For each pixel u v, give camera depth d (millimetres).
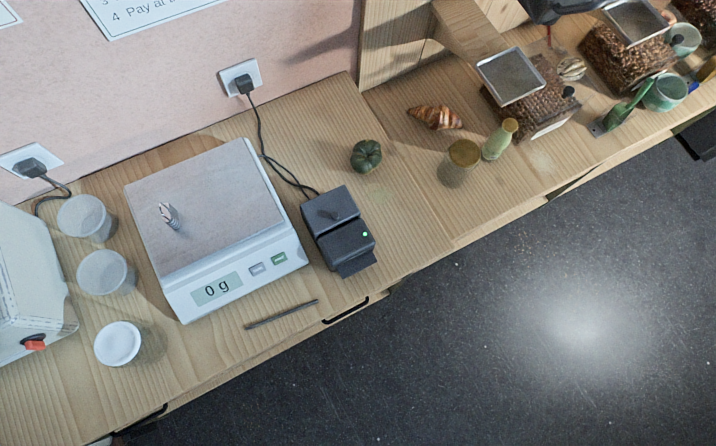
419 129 1148
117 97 801
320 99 1045
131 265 891
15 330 681
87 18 640
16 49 629
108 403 806
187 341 849
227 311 872
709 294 1878
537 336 1780
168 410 1527
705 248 1947
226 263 837
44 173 834
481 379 1713
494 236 1911
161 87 832
